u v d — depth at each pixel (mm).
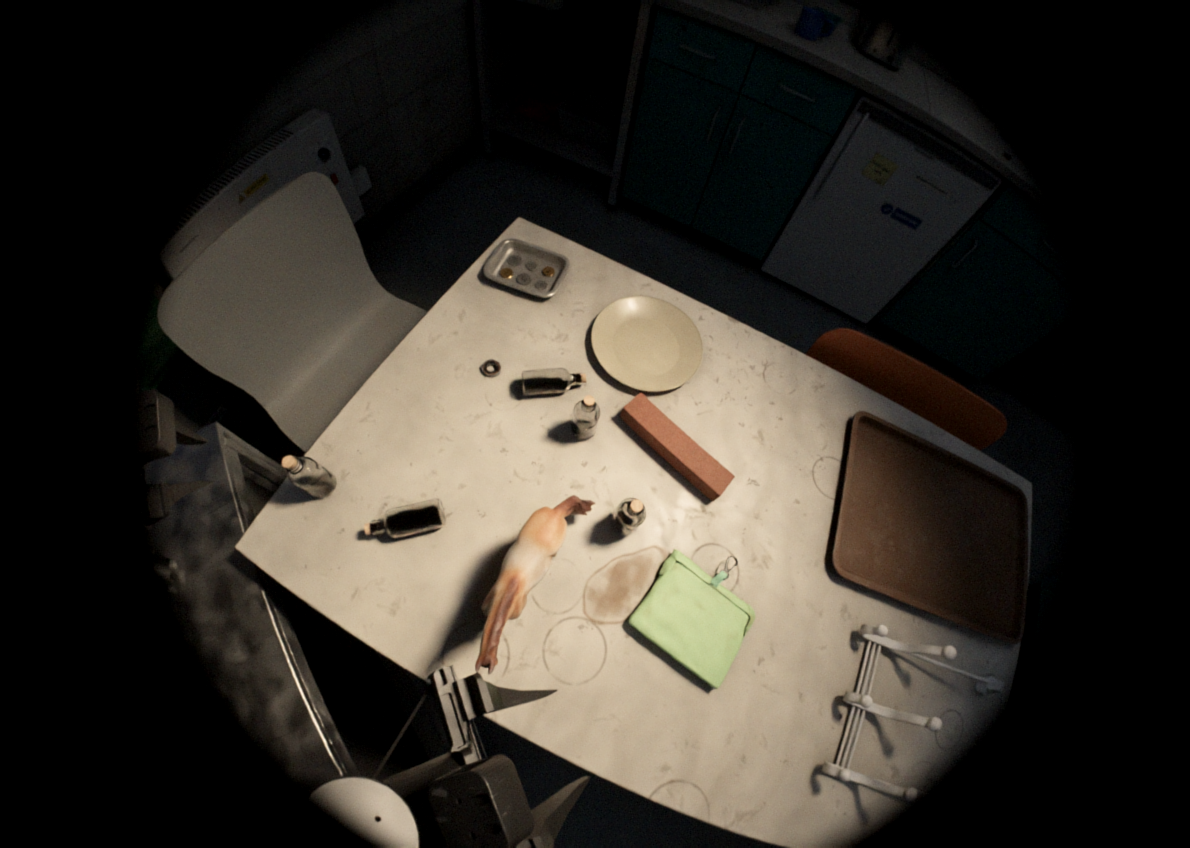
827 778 498
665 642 530
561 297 769
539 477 621
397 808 176
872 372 813
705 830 1011
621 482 636
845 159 1355
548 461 633
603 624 549
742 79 1282
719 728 513
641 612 543
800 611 592
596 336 723
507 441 637
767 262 1839
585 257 820
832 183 1442
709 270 1895
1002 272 1349
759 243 1761
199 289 654
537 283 768
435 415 637
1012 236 1235
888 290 1667
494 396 666
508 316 734
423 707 935
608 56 1928
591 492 623
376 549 545
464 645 513
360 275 965
